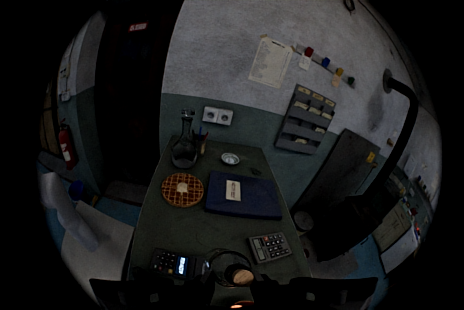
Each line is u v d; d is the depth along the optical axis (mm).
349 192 1700
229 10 522
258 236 475
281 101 900
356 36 573
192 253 384
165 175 618
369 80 805
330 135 1105
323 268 1182
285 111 945
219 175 682
